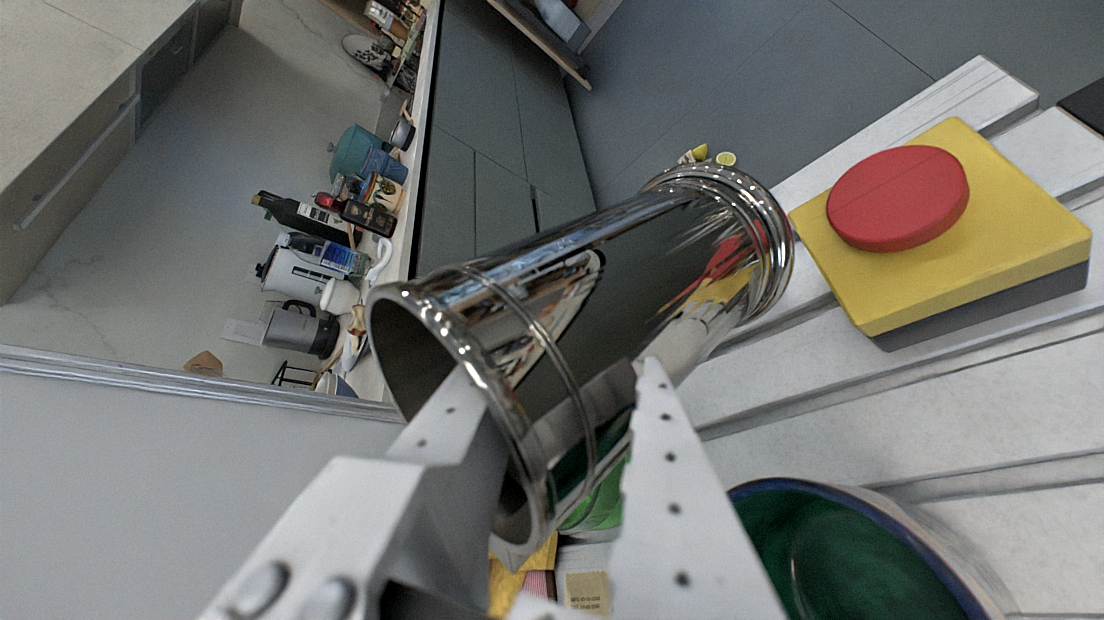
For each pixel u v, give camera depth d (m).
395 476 0.058
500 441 0.092
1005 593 0.125
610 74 2.139
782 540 0.191
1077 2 0.818
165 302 1.074
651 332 0.104
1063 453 0.147
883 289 0.160
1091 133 0.165
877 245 0.148
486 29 1.927
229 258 1.236
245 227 1.317
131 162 1.189
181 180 1.258
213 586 0.381
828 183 0.241
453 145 1.231
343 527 0.052
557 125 1.912
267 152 1.514
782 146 1.233
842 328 0.213
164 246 1.137
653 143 1.704
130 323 1.005
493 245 1.112
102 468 0.371
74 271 0.984
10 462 0.339
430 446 0.075
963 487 0.171
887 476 0.182
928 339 0.183
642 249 0.116
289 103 1.706
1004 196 0.141
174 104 1.367
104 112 0.981
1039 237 0.132
